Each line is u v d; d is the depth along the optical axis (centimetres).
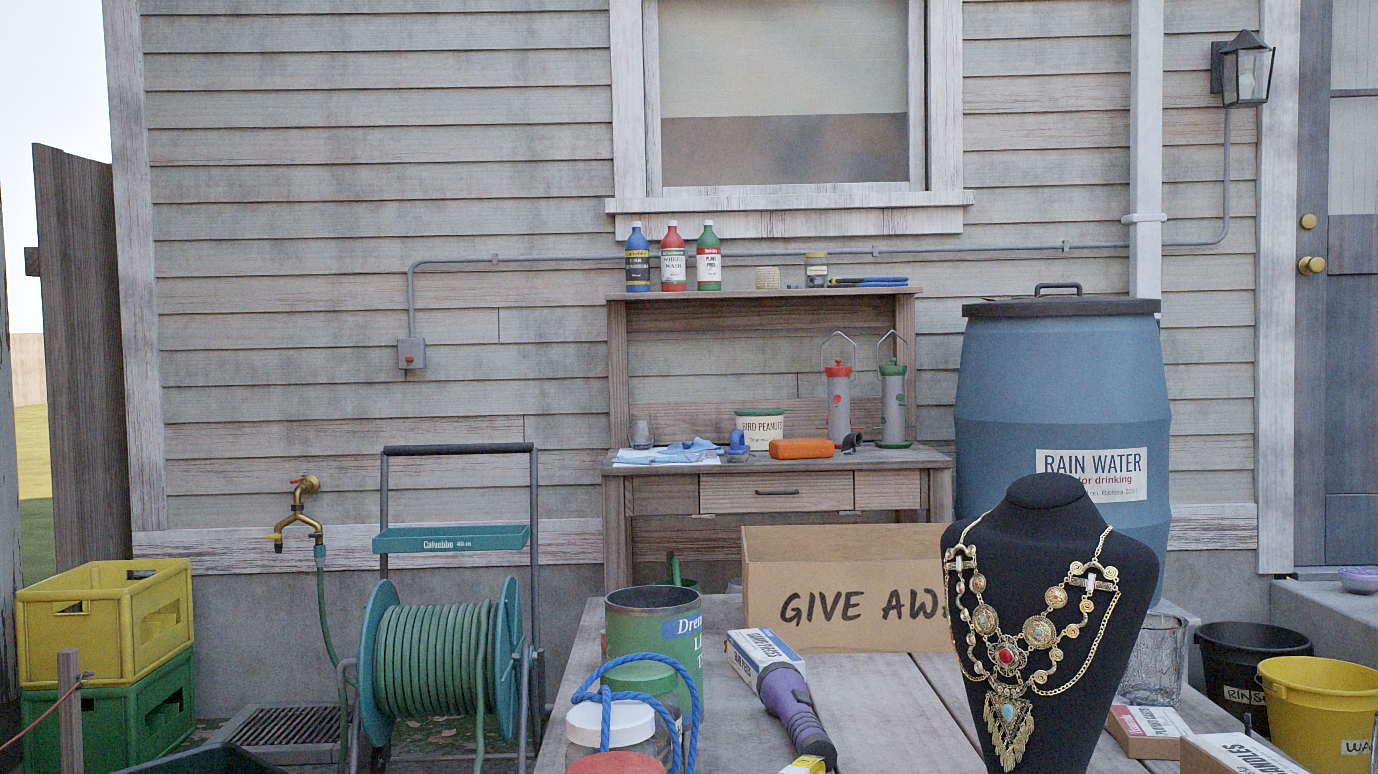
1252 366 366.6
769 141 409.5
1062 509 98.5
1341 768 293.9
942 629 146.5
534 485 305.2
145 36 355.7
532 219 360.4
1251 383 366.4
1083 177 361.7
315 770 320.5
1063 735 95.9
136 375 359.6
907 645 146.8
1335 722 292.2
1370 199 372.5
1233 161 362.4
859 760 111.8
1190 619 308.5
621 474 308.1
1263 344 363.1
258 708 361.5
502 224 360.2
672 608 119.1
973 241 362.8
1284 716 300.3
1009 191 362.4
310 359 362.3
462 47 356.7
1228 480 368.4
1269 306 362.4
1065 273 363.8
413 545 288.9
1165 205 362.7
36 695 312.3
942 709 125.7
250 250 360.1
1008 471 308.0
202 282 360.7
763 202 355.1
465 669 271.5
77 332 346.6
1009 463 307.7
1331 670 315.6
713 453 322.2
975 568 100.9
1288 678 318.0
